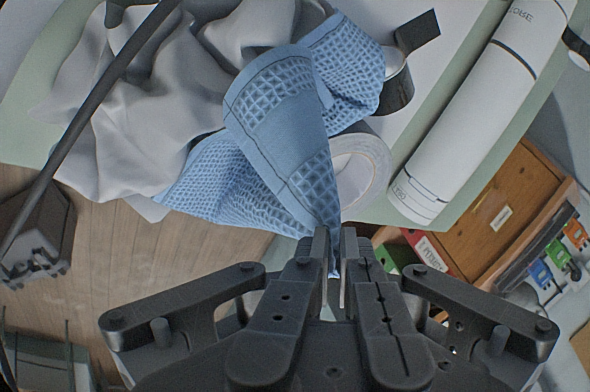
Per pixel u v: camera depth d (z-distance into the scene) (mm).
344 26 212
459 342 77
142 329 69
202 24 213
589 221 791
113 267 1389
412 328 62
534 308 797
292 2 173
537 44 263
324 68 230
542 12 243
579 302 760
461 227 884
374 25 266
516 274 742
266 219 191
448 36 299
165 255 1473
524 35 266
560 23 243
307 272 101
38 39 156
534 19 252
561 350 762
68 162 185
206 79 181
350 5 244
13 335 1388
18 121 187
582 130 842
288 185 153
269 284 84
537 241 703
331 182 148
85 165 196
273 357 52
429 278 93
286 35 179
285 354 53
